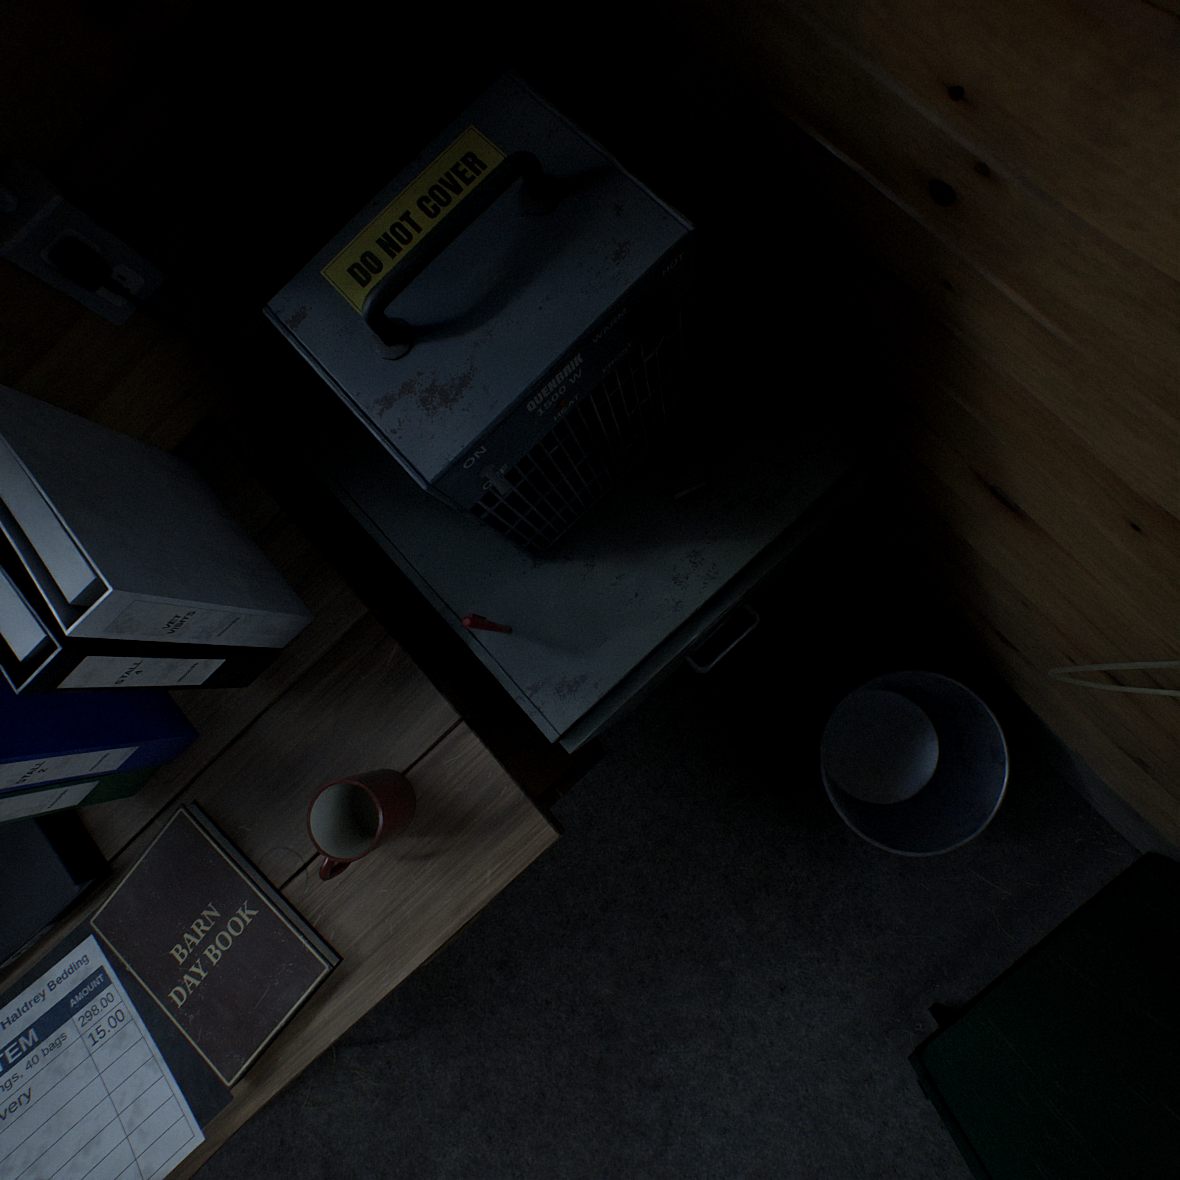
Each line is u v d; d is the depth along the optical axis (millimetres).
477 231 478
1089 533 673
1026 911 1329
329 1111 1520
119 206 619
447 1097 1480
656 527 776
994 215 479
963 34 411
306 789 805
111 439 732
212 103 609
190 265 709
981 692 1356
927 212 527
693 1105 1396
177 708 837
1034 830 1341
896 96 469
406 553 823
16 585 551
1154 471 541
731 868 1429
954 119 449
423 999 1509
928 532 986
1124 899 1175
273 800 810
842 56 480
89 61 546
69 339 677
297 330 494
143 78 572
